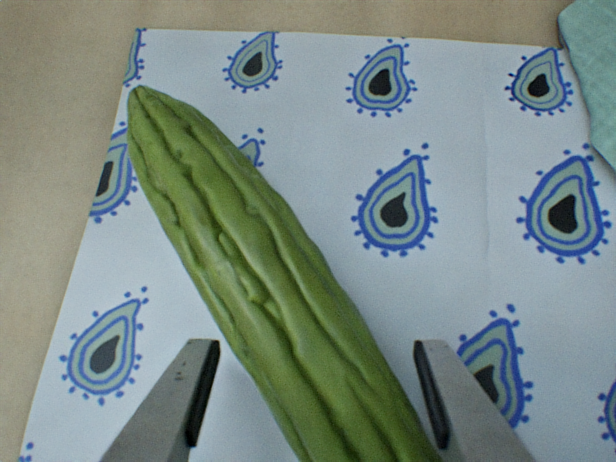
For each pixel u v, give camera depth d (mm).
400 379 148
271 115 182
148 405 107
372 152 174
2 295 166
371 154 174
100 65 196
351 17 196
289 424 119
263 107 183
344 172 172
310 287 122
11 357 158
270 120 181
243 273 123
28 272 168
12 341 160
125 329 158
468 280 157
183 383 114
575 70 176
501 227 162
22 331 161
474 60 185
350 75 186
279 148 177
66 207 175
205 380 118
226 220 127
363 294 158
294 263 124
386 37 191
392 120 178
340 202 169
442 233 163
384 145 175
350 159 174
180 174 135
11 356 158
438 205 166
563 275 155
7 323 162
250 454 143
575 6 181
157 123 149
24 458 146
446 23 192
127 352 156
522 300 153
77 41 200
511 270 157
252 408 147
